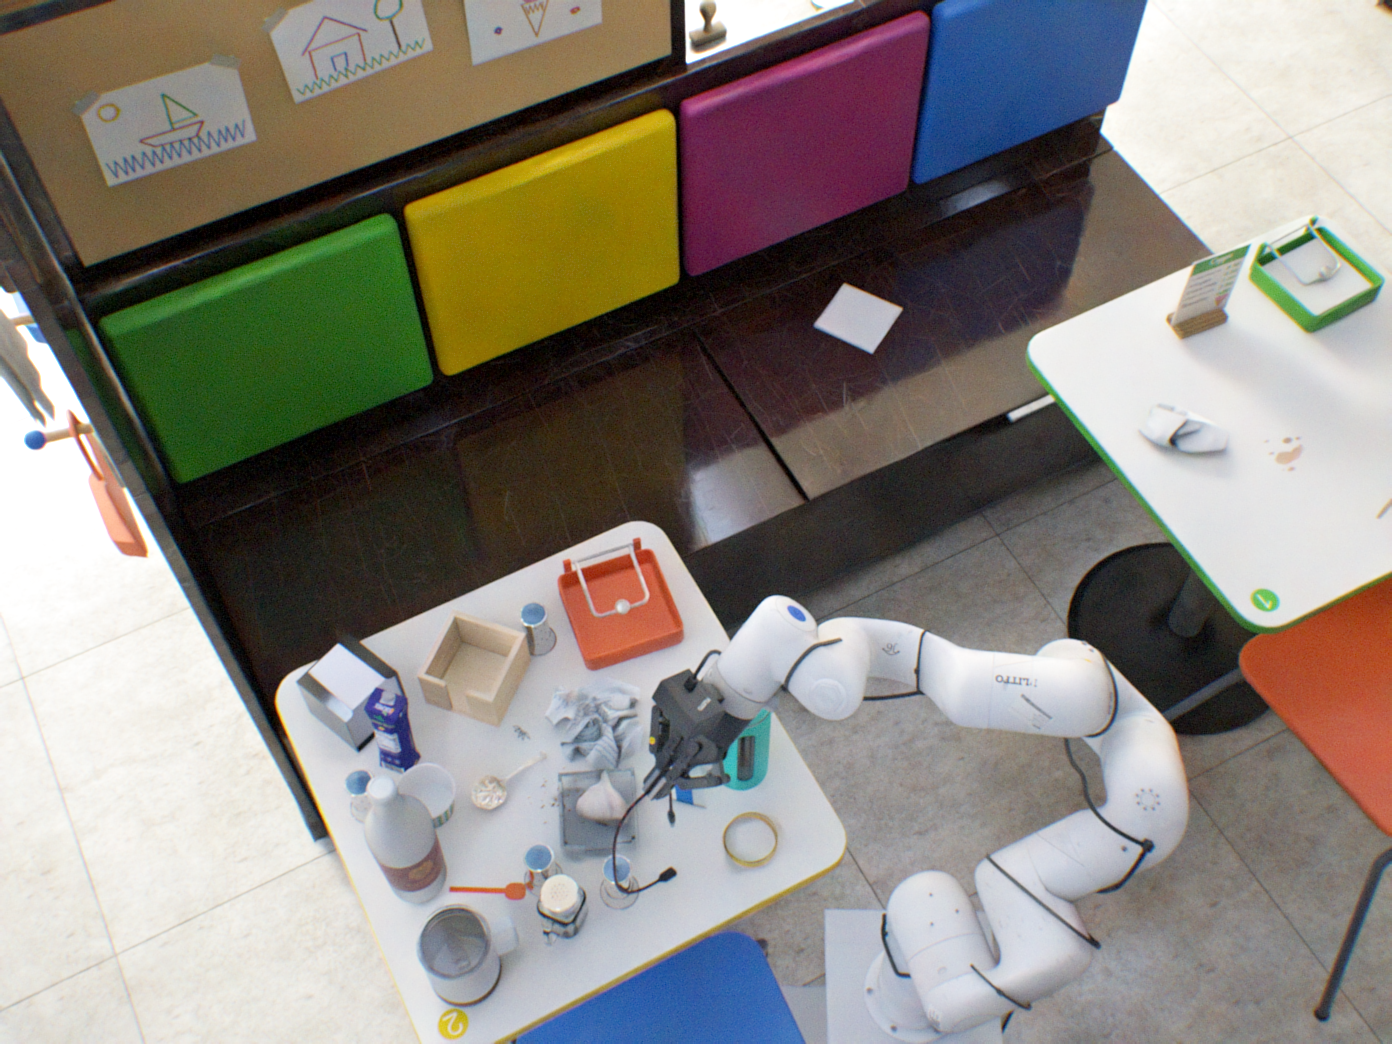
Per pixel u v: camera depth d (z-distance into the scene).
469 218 2.544
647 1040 2.297
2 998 2.794
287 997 2.787
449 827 2.158
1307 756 3.012
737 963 2.355
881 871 2.897
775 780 2.190
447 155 2.502
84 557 3.267
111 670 3.128
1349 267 2.630
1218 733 3.026
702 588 2.908
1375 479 2.446
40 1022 2.771
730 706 1.839
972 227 3.150
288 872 2.907
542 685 2.270
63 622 3.187
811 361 2.976
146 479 2.090
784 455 2.863
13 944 2.843
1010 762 3.009
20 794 2.993
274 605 2.707
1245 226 3.718
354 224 2.495
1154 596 3.158
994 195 3.194
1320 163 3.820
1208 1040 2.738
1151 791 1.735
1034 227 3.148
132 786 2.999
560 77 2.515
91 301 2.366
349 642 2.202
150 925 2.858
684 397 2.934
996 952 2.818
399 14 2.279
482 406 2.927
